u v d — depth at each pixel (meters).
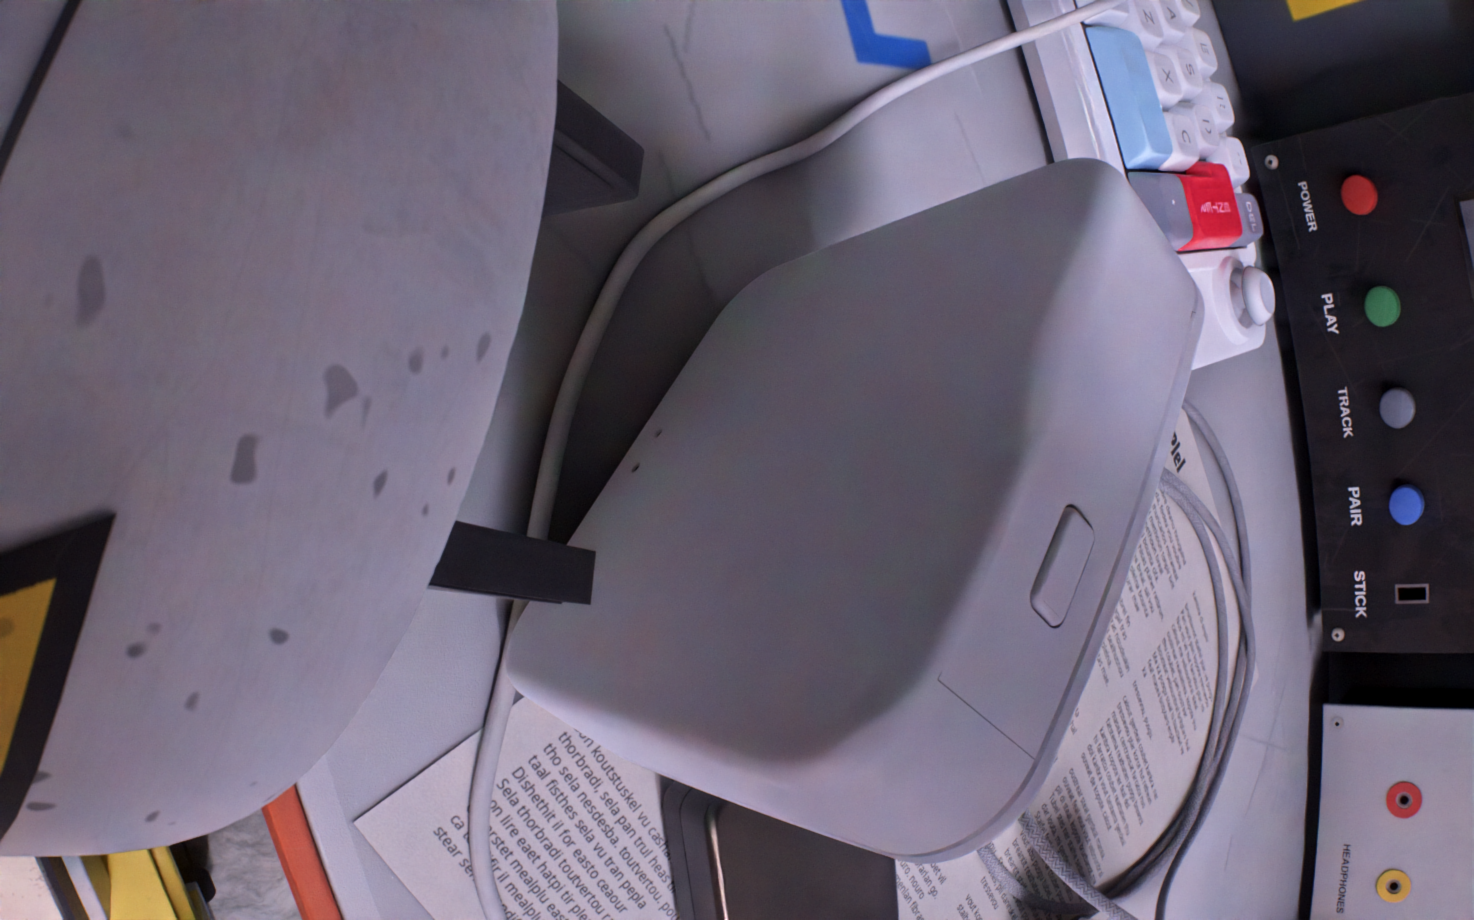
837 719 0.081
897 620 0.084
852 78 0.211
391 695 0.144
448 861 0.145
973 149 0.232
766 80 0.197
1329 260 0.299
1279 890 0.320
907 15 0.224
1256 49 0.328
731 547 0.116
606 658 0.120
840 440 0.114
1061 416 0.093
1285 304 0.338
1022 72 0.248
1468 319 0.253
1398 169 0.266
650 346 0.176
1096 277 0.100
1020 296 0.105
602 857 0.160
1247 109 0.339
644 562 0.131
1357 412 0.299
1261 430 0.313
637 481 0.152
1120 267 0.103
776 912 0.157
